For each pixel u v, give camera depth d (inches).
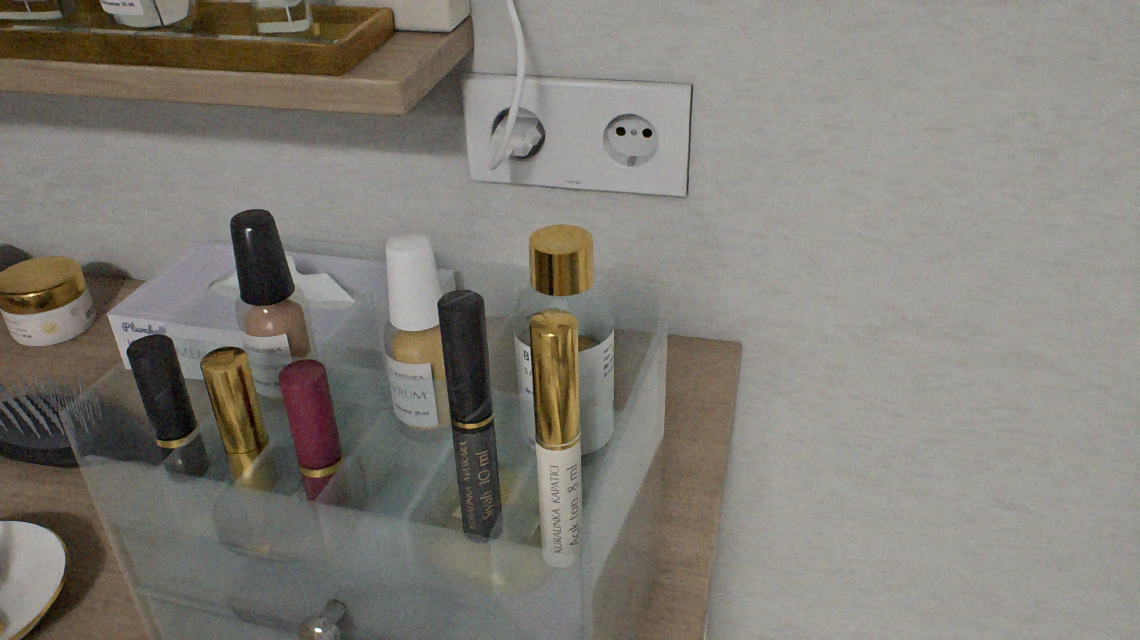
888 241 26.61
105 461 24.74
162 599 21.27
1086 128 23.85
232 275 29.00
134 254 32.95
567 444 14.84
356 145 28.71
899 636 34.70
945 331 27.71
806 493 32.08
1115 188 24.48
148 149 30.46
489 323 30.42
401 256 17.13
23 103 30.57
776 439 31.15
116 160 30.97
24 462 25.27
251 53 22.01
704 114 25.82
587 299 29.85
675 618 20.51
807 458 31.28
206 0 25.02
